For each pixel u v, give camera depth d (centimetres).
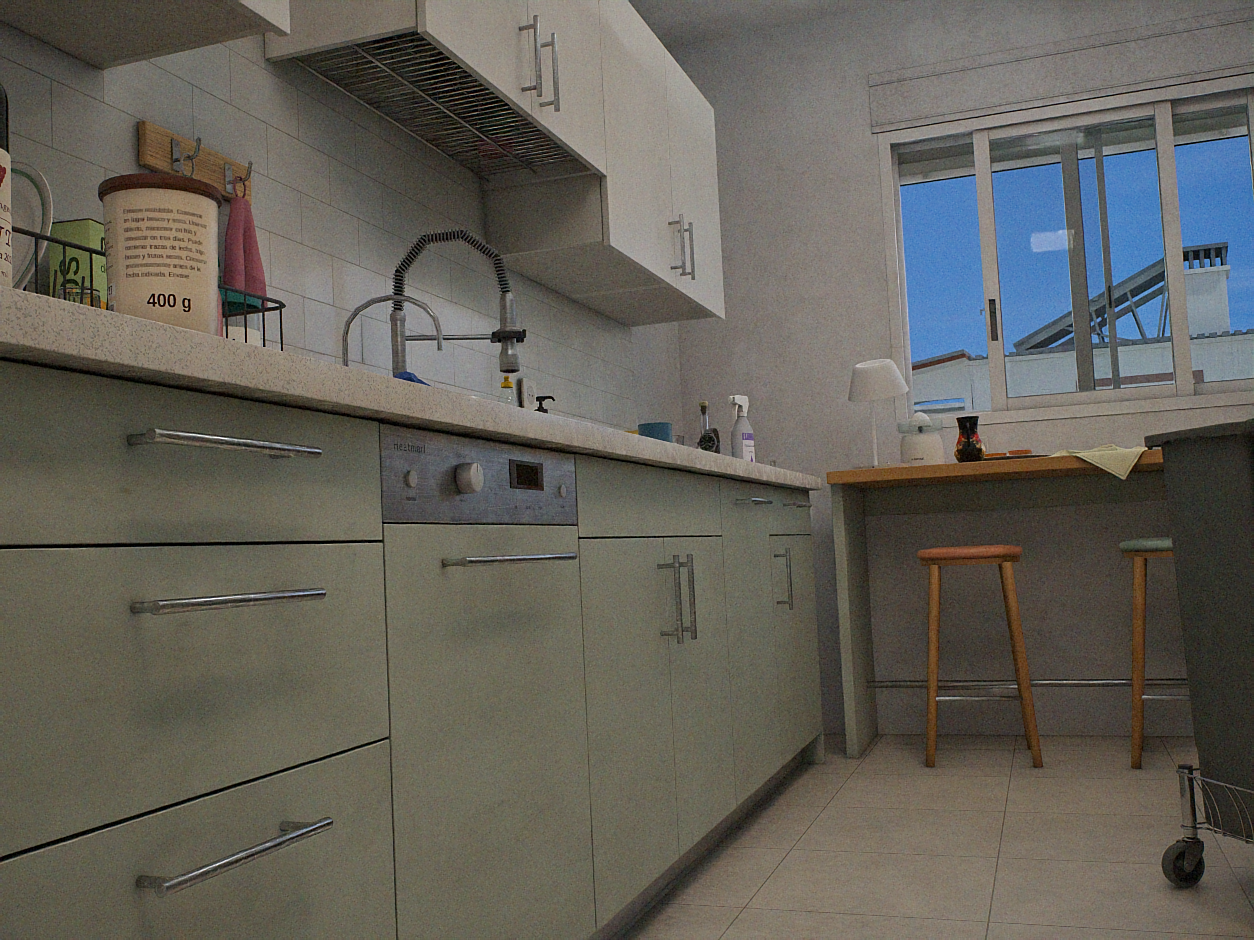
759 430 447.9
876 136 438.1
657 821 218.8
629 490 216.6
